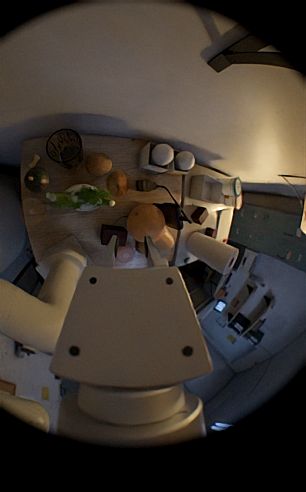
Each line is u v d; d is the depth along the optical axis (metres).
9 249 0.260
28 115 0.117
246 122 0.114
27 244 0.420
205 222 0.542
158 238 0.314
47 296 0.144
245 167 0.364
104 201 0.208
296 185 0.237
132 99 0.138
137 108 0.165
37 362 0.344
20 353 0.252
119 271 0.086
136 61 0.058
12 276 0.583
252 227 0.918
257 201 1.046
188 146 0.324
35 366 0.291
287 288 0.484
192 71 0.059
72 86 0.089
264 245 0.759
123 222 0.365
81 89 0.101
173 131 0.244
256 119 0.090
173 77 0.079
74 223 0.314
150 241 0.146
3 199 0.236
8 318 0.059
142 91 0.117
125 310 0.057
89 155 0.267
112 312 0.055
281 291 0.559
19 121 0.120
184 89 0.098
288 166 0.156
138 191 0.355
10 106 0.071
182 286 0.071
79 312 0.053
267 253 0.713
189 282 1.509
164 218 0.297
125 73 0.080
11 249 0.273
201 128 0.201
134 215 0.297
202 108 0.132
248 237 0.969
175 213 0.272
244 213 1.016
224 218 0.606
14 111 0.087
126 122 0.218
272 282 0.735
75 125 0.207
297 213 0.478
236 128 0.149
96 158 0.264
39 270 0.238
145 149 0.279
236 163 0.358
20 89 0.052
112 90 0.114
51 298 0.143
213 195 0.477
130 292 0.069
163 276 0.081
